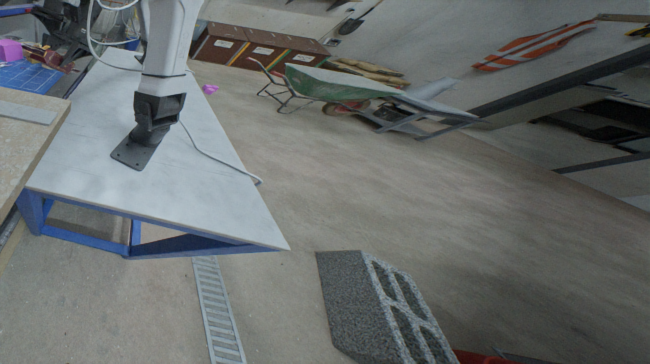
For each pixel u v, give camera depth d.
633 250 1.191
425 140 2.108
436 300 0.801
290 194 1.175
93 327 0.601
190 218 0.273
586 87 2.092
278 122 1.967
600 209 1.500
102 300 0.655
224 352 0.594
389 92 1.750
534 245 1.114
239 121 1.866
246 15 3.479
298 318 0.689
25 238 0.777
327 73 2.180
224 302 0.697
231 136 1.623
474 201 1.366
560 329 0.777
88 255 0.759
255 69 3.576
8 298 0.627
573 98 2.193
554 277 0.964
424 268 0.908
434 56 2.902
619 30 1.860
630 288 0.973
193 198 0.302
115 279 0.708
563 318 0.813
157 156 0.371
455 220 1.189
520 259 1.023
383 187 1.353
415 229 1.089
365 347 0.587
